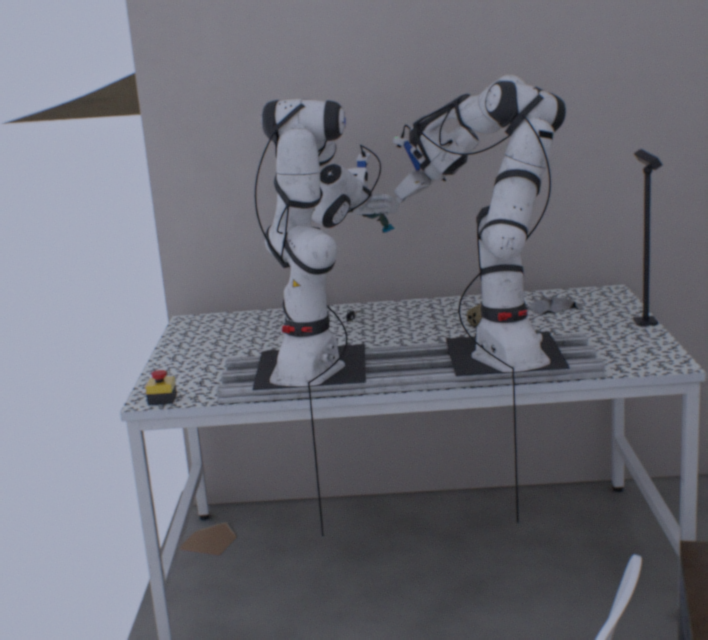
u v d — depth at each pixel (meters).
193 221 3.513
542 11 3.302
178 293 3.590
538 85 3.371
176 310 3.609
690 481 2.820
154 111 3.403
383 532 3.545
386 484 3.805
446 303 3.452
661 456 3.765
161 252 3.546
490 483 3.801
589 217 3.501
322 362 2.755
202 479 3.670
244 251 3.544
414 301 3.499
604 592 3.113
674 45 3.331
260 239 3.531
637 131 3.414
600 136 3.419
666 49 3.335
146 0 3.298
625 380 2.720
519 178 2.638
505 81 2.656
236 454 3.772
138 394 2.852
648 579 3.163
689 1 3.290
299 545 3.502
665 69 3.353
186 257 3.551
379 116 3.404
